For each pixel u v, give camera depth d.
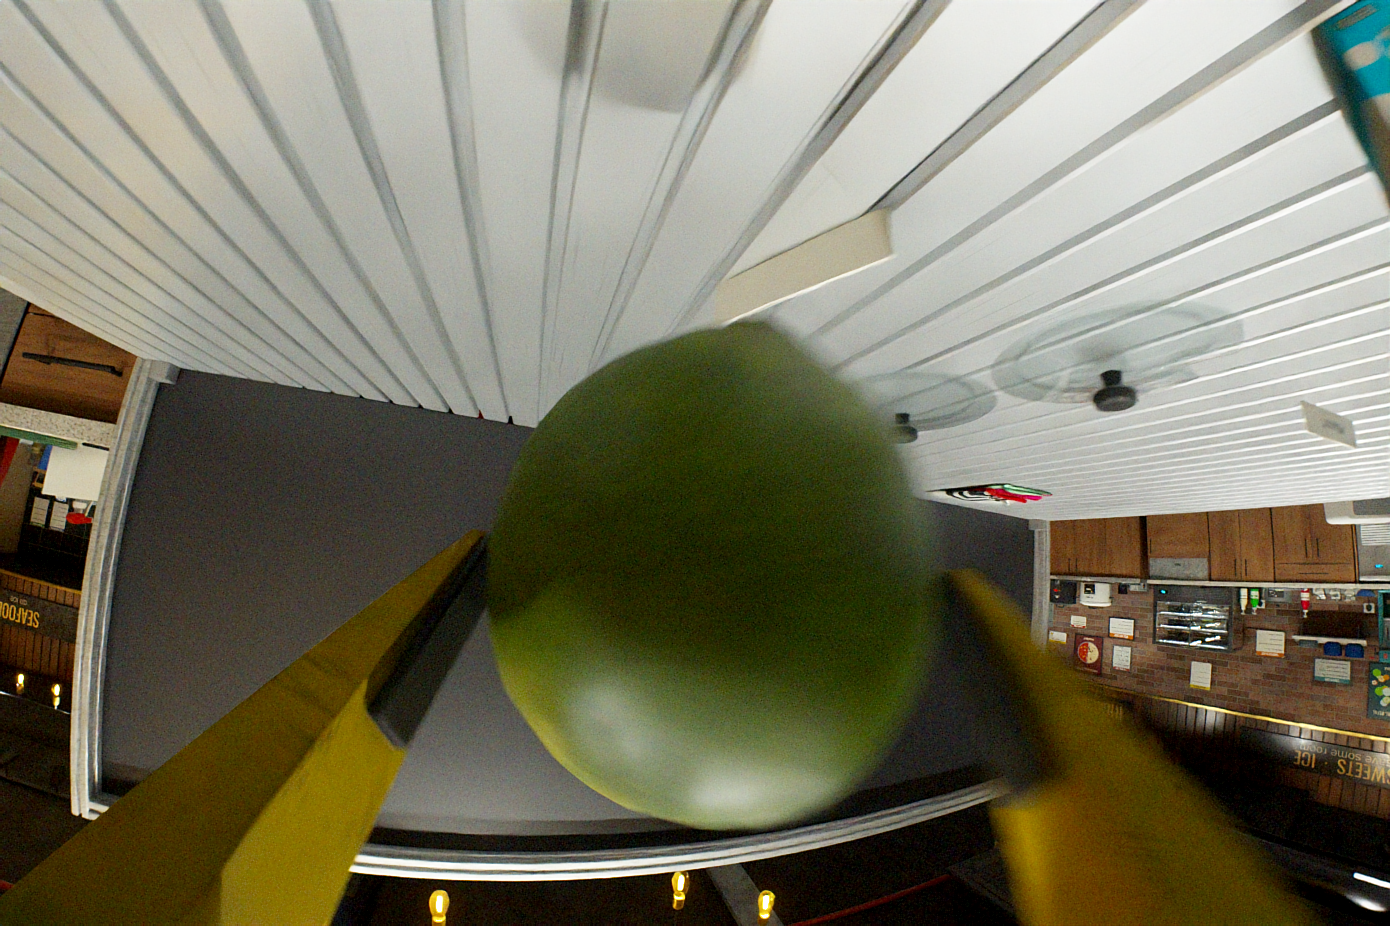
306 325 0.349
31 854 1.008
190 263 0.243
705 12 0.104
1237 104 0.078
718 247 0.215
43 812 1.240
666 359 0.051
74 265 0.231
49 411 0.502
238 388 0.530
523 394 0.499
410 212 0.203
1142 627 4.063
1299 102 0.067
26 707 1.775
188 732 0.444
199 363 0.477
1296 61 0.058
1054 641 5.112
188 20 0.090
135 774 0.405
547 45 0.117
